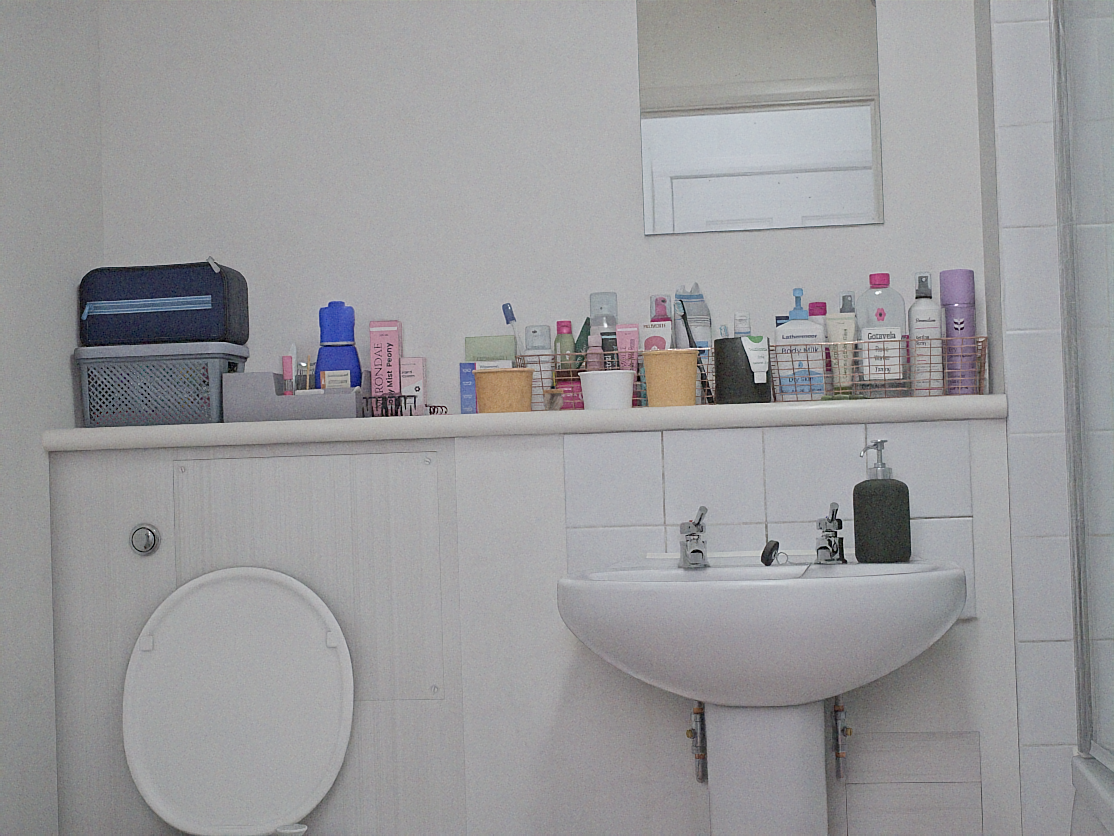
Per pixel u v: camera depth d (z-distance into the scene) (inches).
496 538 115.97
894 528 108.26
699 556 107.45
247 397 122.20
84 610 119.40
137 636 118.90
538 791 115.31
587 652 115.08
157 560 118.83
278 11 129.29
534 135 126.75
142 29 130.55
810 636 96.41
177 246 129.90
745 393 115.90
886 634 97.27
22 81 118.03
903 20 123.65
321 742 114.57
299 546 117.66
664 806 114.27
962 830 111.92
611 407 115.82
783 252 124.38
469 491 116.25
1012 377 112.07
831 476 113.05
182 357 122.25
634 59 125.95
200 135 129.85
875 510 108.32
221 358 122.66
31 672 116.19
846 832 112.80
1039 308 111.95
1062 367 111.71
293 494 117.78
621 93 126.02
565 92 126.53
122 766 118.86
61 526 119.72
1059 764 111.26
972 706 111.97
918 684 112.41
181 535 118.68
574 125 126.40
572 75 126.49
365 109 128.33
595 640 101.05
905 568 106.15
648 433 114.58
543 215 126.56
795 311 119.84
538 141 126.70
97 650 119.23
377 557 116.98
